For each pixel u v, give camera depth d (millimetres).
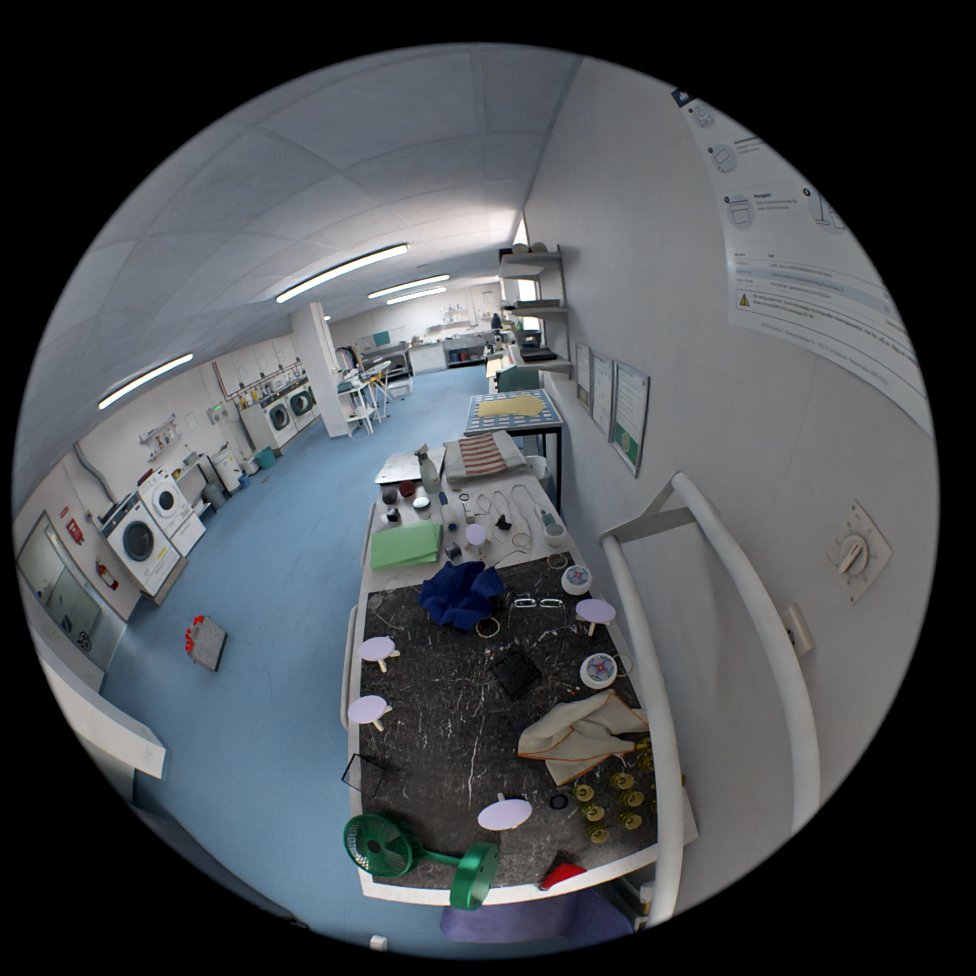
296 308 3053
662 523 452
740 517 321
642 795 246
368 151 408
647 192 249
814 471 162
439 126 332
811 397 145
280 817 556
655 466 622
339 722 1133
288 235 893
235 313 1803
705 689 352
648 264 395
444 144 464
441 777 391
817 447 152
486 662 607
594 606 618
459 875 139
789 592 200
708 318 296
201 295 953
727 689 287
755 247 122
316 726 1099
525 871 184
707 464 404
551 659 586
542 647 615
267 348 4815
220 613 1782
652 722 225
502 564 848
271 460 4260
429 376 7391
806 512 179
